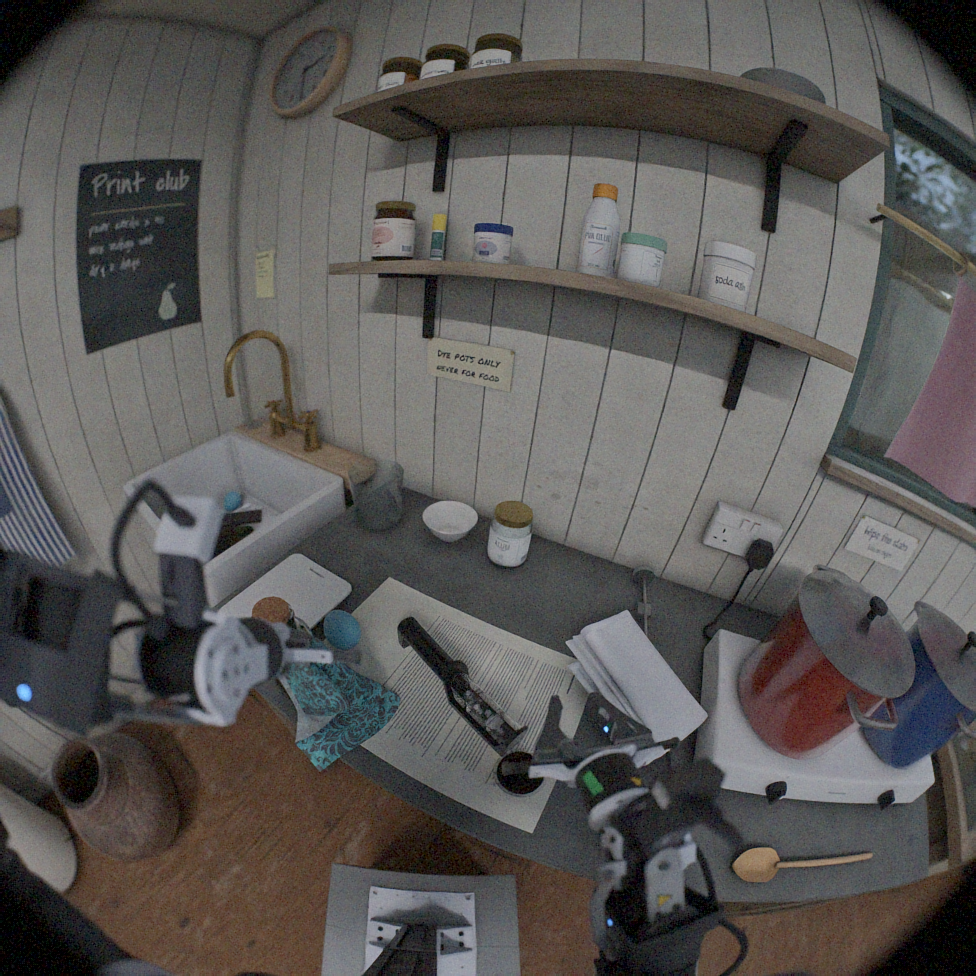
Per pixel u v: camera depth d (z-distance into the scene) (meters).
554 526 0.830
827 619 0.304
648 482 0.685
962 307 0.202
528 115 0.423
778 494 0.563
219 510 0.189
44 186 0.250
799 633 0.326
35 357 0.444
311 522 0.828
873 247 0.294
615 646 0.517
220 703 0.150
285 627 0.263
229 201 0.792
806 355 0.445
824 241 0.343
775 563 0.614
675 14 0.221
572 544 0.829
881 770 0.230
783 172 0.322
